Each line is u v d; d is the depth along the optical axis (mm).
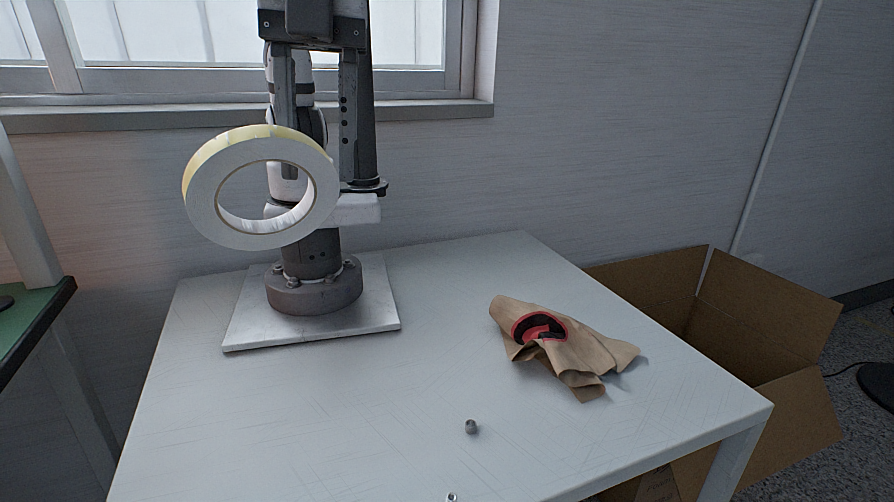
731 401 581
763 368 1331
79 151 729
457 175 1024
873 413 1562
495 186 1077
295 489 451
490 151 1031
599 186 1210
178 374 603
